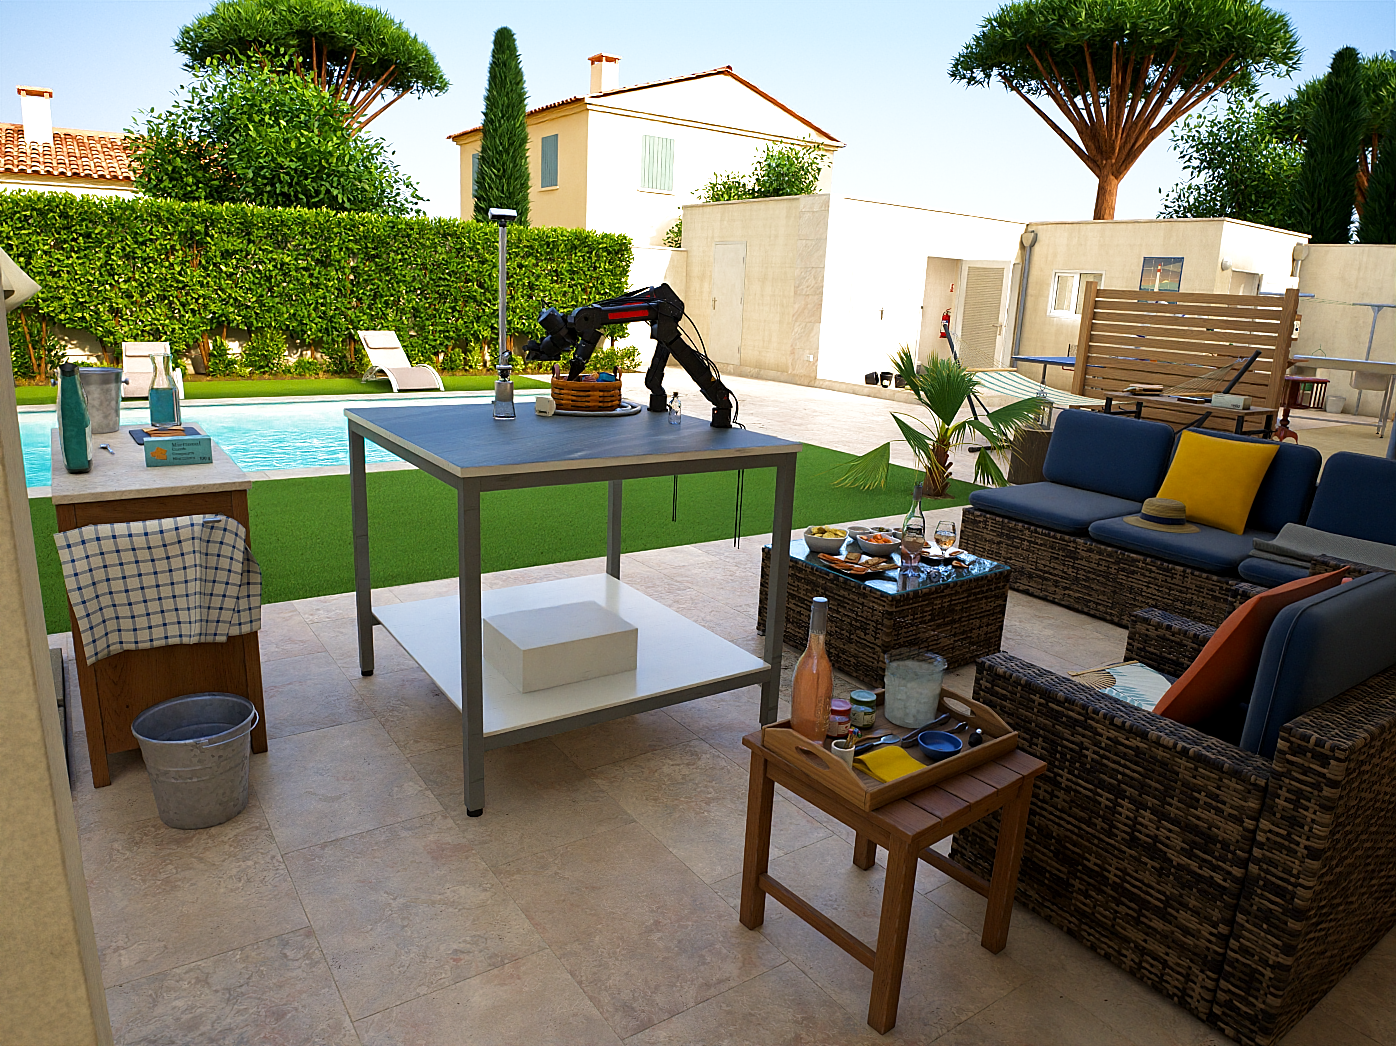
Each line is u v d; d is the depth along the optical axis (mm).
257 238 11637
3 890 710
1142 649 2456
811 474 7102
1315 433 11475
